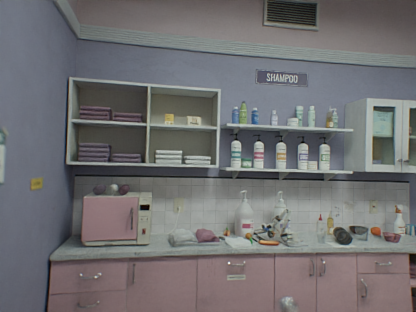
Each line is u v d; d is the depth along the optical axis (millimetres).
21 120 1459
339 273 2260
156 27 2532
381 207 2866
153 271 2021
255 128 2537
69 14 2130
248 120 2661
